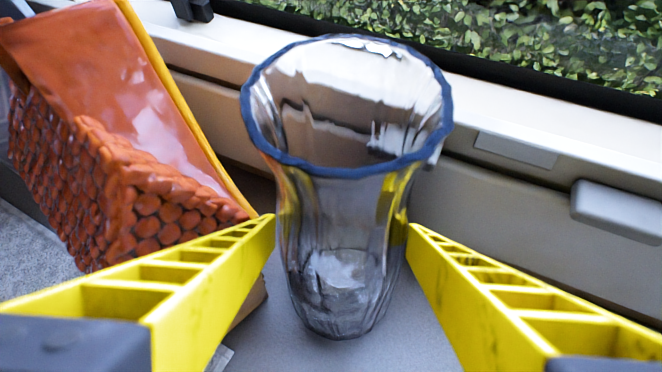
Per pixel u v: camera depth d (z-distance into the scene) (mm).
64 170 138
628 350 61
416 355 242
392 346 246
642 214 156
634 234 154
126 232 125
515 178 185
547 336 63
